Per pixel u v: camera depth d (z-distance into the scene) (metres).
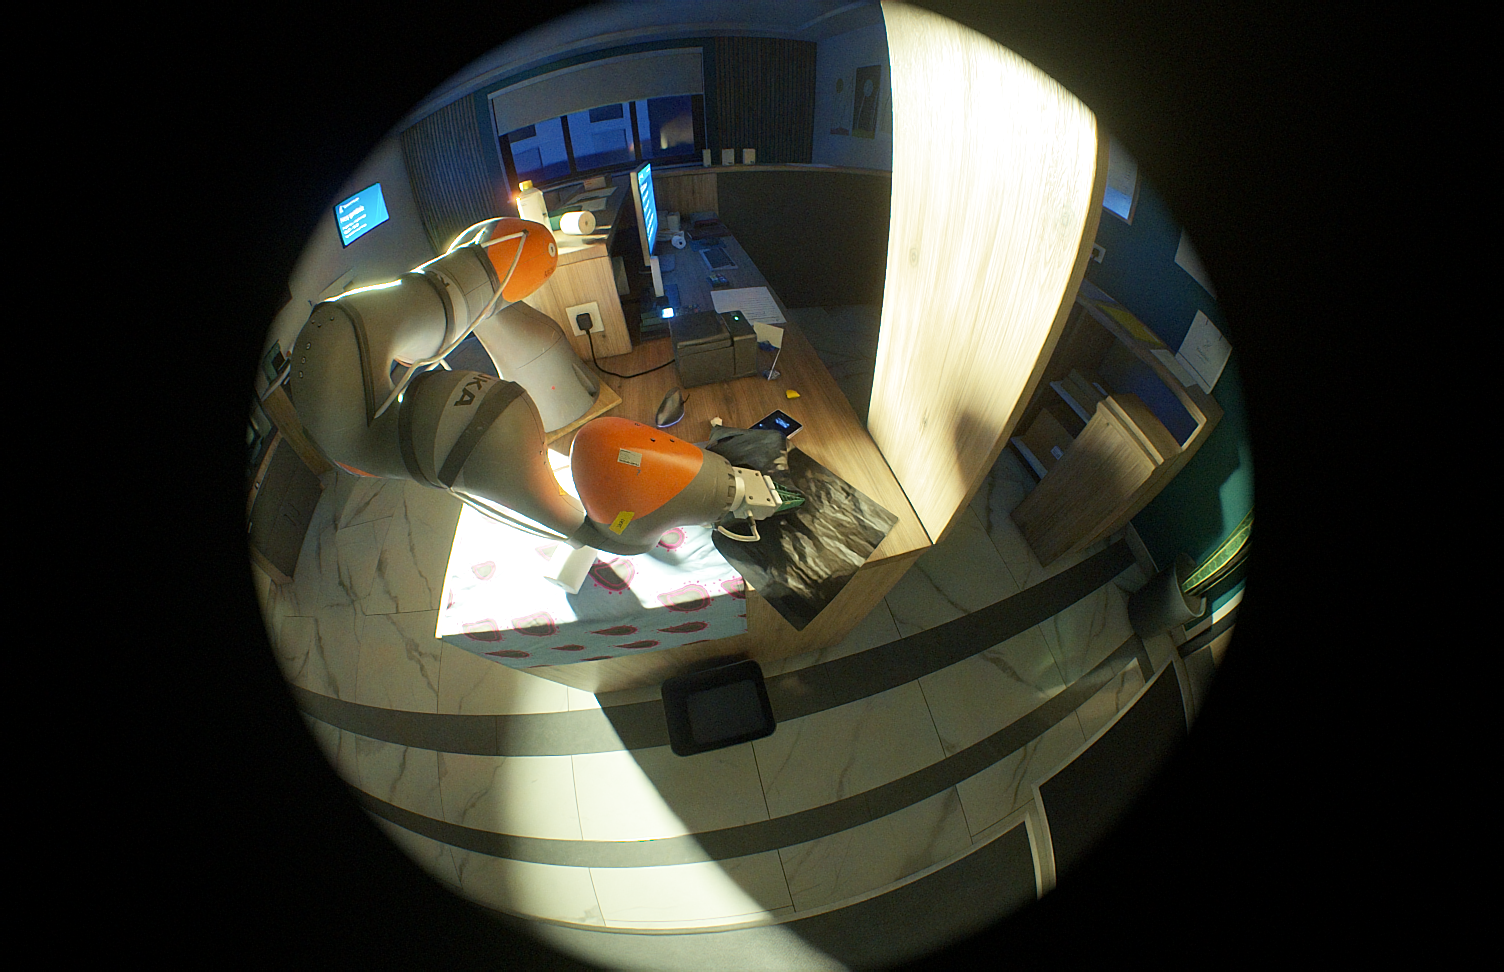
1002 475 1.613
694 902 0.657
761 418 0.781
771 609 0.647
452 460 0.288
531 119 2.589
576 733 0.978
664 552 0.583
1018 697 0.994
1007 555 1.345
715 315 0.819
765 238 2.185
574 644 0.576
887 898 0.632
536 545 0.590
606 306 0.841
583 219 0.762
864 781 0.891
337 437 0.250
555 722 0.994
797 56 2.578
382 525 1.458
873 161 2.642
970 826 0.749
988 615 1.195
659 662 0.822
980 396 0.370
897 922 0.562
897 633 1.180
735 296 1.178
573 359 0.742
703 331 0.771
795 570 0.559
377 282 2.386
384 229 2.277
